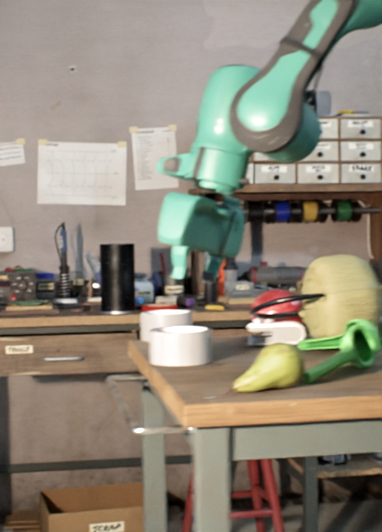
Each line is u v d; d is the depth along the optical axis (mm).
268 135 1283
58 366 2751
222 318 2782
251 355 1490
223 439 1123
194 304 2910
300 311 1596
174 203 1351
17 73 3406
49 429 3475
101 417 3504
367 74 3620
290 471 3096
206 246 1409
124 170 3481
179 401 1128
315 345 1522
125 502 3287
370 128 3346
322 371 1234
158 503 1680
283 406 1115
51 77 3426
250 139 1296
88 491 3253
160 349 1397
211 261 1483
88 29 3441
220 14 3518
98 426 3504
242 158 1402
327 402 1123
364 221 3641
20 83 3409
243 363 1407
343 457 2992
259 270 3251
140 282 3120
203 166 1394
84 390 3490
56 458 3483
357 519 3353
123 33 3462
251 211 3416
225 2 3519
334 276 1492
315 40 1287
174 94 3502
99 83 3455
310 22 1294
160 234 1351
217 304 2969
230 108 1318
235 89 1390
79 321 2714
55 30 3422
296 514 3425
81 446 3496
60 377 3474
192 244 1373
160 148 3500
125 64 3468
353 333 1329
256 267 3259
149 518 1678
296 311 1640
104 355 2771
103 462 3461
